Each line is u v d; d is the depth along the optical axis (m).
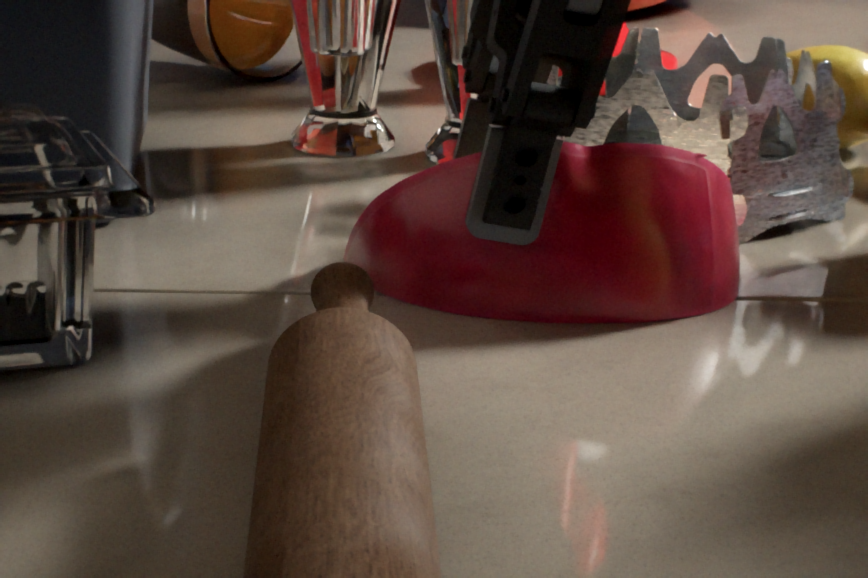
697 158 0.594
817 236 0.685
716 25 1.169
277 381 0.439
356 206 0.711
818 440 0.487
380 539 0.342
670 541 0.424
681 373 0.535
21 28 0.635
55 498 0.440
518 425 0.493
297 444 0.389
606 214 0.575
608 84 0.764
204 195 0.722
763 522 0.436
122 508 0.435
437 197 0.587
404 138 0.830
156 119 0.856
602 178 0.580
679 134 0.668
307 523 0.348
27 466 0.458
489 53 0.602
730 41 1.110
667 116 0.668
